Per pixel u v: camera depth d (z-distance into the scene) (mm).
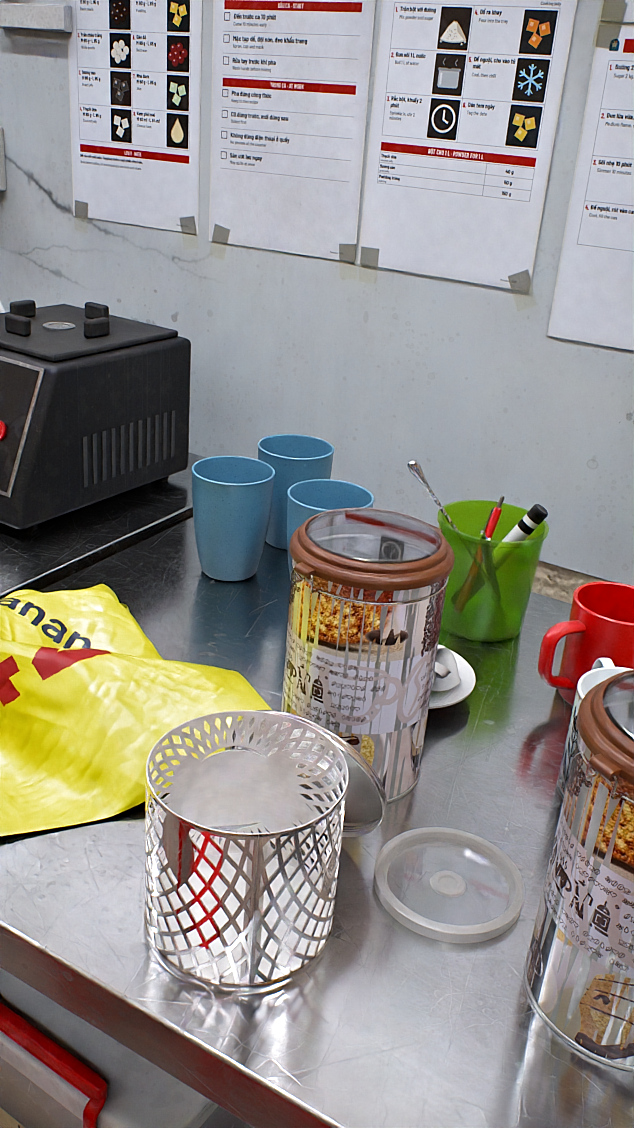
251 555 1028
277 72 1161
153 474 1240
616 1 958
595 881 513
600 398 1096
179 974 572
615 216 1023
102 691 732
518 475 1177
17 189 1425
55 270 1439
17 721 732
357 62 1108
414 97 1088
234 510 991
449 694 856
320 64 1131
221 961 586
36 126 1370
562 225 1056
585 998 537
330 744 601
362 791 647
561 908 541
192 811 640
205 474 1044
